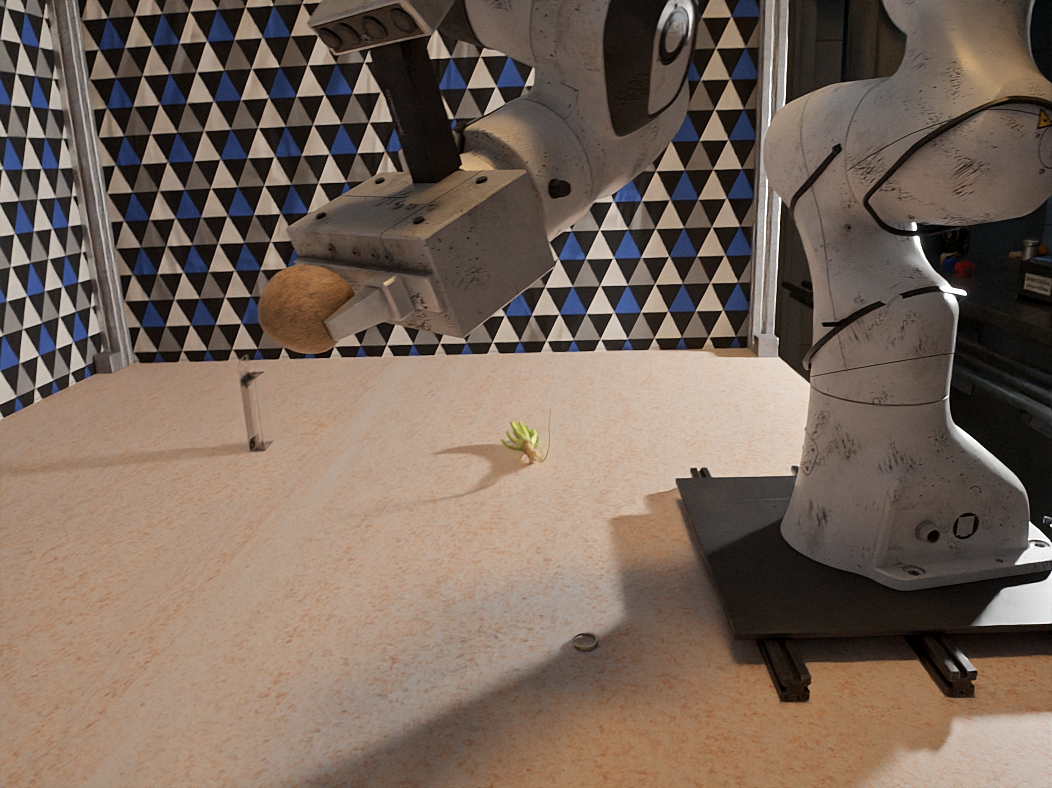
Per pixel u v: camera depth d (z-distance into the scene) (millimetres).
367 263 424
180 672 582
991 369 1677
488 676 569
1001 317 1828
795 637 563
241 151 1446
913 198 547
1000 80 492
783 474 910
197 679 573
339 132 1430
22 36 1283
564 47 446
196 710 539
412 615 650
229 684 567
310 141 1436
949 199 525
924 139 515
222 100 1421
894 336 592
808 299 2621
